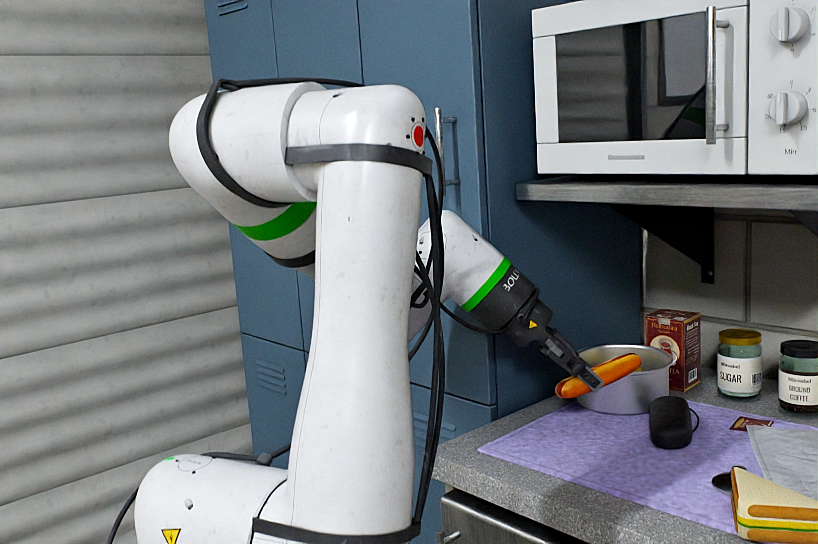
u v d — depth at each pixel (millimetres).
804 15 945
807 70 964
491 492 1146
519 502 1107
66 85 1785
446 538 1198
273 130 795
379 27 1407
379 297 761
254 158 811
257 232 936
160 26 1931
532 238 1393
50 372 1801
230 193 861
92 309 1867
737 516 934
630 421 1297
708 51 1006
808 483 1048
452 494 1237
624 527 981
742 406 1339
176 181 1978
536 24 1250
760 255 1446
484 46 1271
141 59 1898
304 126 791
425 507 1548
